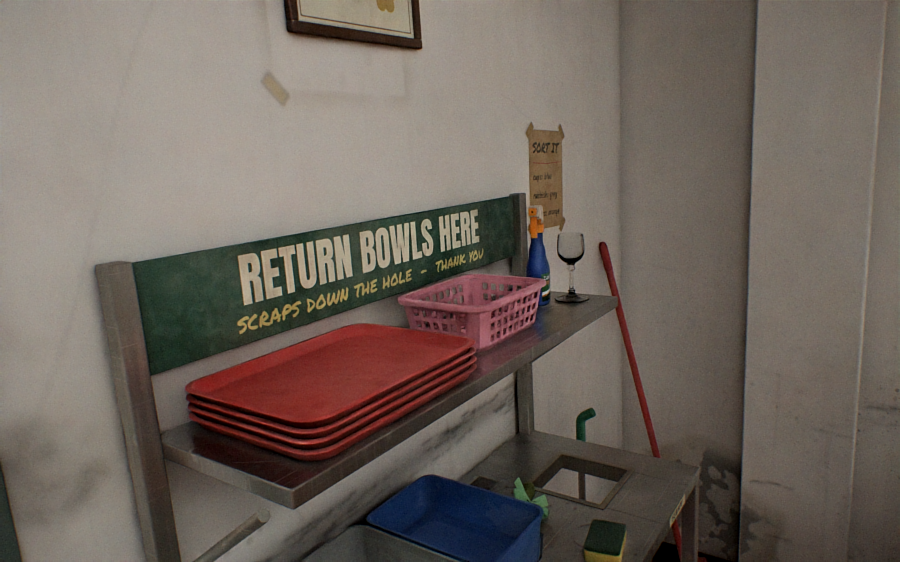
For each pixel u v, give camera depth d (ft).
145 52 2.670
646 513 4.239
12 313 2.328
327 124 3.540
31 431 2.406
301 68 3.363
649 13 6.787
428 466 4.553
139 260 2.708
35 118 2.348
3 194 2.280
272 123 3.231
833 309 5.912
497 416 5.326
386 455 4.155
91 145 2.517
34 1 2.321
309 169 3.454
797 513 6.460
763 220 6.102
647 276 7.371
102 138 2.550
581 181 6.421
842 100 5.553
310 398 2.717
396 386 2.726
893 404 6.214
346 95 3.646
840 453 6.121
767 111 5.900
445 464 4.731
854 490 6.565
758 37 5.823
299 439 2.390
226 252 2.967
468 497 4.102
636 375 6.954
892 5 5.614
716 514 7.463
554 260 6.028
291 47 3.299
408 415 2.821
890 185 5.880
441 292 4.545
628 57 7.003
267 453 2.532
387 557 3.515
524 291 3.838
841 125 5.593
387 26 3.854
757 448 6.560
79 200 2.493
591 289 6.820
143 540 2.750
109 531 2.678
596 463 4.944
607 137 6.910
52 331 2.444
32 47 2.325
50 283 2.427
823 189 5.767
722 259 6.858
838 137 5.623
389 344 3.433
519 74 5.255
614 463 4.929
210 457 2.527
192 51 2.845
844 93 5.534
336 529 3.813
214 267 2.920
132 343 2.559
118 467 2.691
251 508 3.281
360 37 3.639
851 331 5.864
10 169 2.293
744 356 6.928
